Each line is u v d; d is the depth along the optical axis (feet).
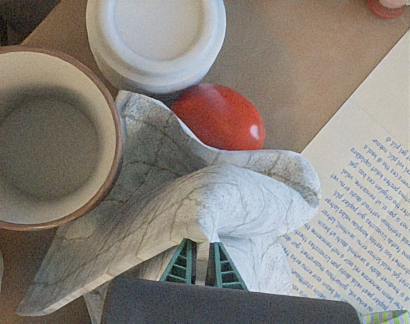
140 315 0.441
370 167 1.759
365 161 1.757
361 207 1.760
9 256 1.636
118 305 0.444
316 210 1.448
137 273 1.539
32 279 1.646
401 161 1.771
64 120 1.371
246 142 1.505
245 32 1.699
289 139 1.727
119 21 1.414
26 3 2.515
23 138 1.360
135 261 1.105
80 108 1.353
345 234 1.757
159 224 1.056
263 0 1.702
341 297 1.762
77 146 1.377
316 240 1.746
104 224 1.457
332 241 1.752
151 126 1.516
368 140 1.755
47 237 1.648
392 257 1.779
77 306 1.665
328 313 0.474
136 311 0.443
